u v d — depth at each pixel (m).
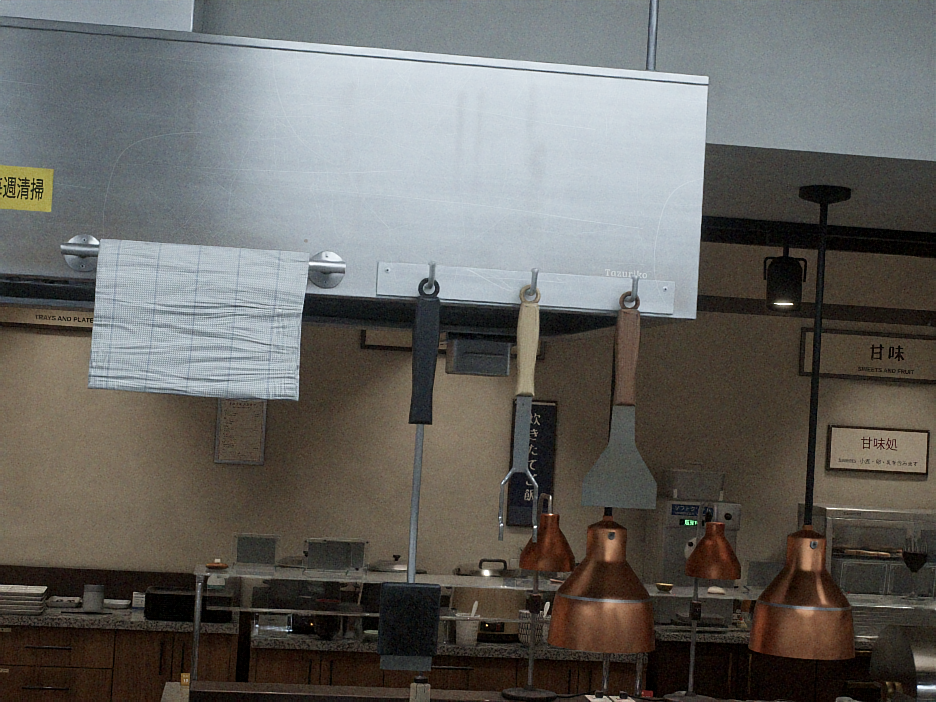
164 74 2.005
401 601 1.995
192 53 2.010
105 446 8.159
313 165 2.025
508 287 2.046
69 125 1.989
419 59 2.045
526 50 2.571
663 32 2.599
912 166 2.714
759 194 3.142
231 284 1.935
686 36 2.603
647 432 8.502
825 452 8.618
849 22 2.638
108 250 1.926
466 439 8.384
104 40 1.997
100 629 7.566
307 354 8.295
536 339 2.015
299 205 2.021
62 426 8.135
